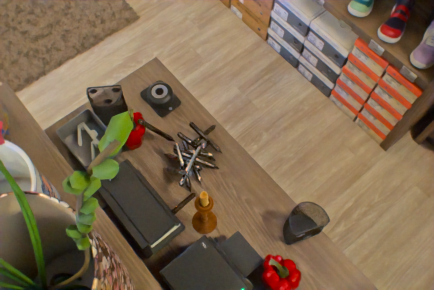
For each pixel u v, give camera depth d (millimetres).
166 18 2452
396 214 1971
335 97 2174
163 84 1150
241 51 2357
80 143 1094
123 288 600
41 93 2232
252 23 2379
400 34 1701
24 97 2221
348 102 2113
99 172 213
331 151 2104
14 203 534
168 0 2510
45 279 580
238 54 2348
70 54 2313
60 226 646
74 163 1090
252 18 2339
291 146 2114
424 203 1995
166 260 989
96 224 799
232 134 2139
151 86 1148
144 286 753
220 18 2455
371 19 1777
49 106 2199
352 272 981
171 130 1132
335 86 2120
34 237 540
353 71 1947
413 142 2129
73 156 1098
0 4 2456
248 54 2349
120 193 954
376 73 1837
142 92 1175
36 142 870
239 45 2375
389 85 1818
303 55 2178
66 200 819
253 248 954
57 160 854
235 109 2201
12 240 623
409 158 2092
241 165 1091
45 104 2204
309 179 2041
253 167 1089
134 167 981
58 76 2278
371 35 1741
